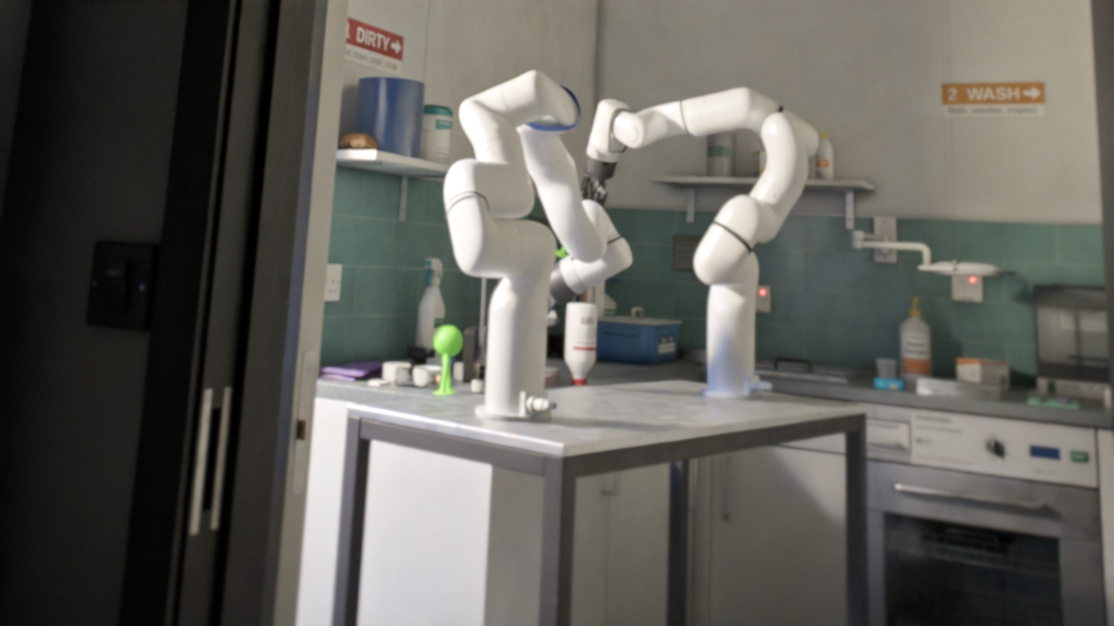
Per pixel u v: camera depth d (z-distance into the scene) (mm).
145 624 1105
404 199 3134
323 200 1435
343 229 2893
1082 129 3559
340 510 1909
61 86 1332
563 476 1649
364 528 1906
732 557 3214
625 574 2838
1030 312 3515
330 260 2839
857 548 2354
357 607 1879
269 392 1234
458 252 1929
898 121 3819
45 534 1203
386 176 3074
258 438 1197
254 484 1188
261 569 1209
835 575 3082
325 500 2435
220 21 1221
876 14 3925
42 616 1182
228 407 1176
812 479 3159
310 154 1429
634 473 2922
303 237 1408
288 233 1276
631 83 4294
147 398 1161
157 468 1137
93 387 1214
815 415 2251
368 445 1930
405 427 1857
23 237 1310
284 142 1259
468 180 1953
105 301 1213
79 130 1303
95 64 1313
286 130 1263
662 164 4171
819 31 4005
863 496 2379
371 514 2378
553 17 4059
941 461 3020
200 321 1157
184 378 1144
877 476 3084
